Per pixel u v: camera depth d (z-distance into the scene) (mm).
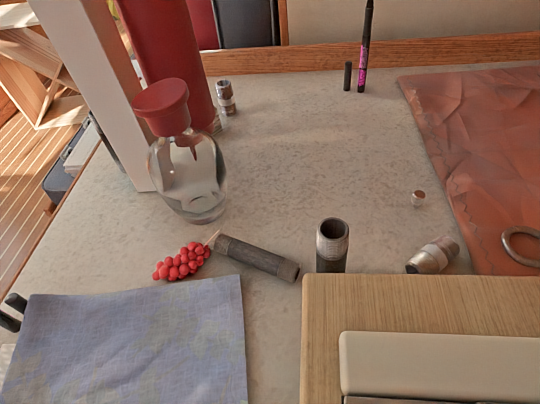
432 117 383
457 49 449
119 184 372
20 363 243
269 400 223
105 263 306
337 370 173
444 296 192
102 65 254
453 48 448
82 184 378
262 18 476
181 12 268
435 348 164
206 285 271
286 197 337
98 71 258
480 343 163
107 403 224
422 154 357
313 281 206
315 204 327
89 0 231
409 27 465
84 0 226
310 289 203
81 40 240
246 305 267
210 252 303
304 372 174
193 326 254
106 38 250
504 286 192
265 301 268
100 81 264
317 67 484
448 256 259
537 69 424
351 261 284
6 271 1225
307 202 330
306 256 291
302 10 459
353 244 294
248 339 250
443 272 269
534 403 147
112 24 260
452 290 194
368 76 466
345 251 221
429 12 449
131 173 339
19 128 1833
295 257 291
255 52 475
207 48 1118
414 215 308
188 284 273
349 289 201
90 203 358
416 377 156
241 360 234
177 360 237
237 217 326
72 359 245
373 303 194
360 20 463
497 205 296
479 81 420
